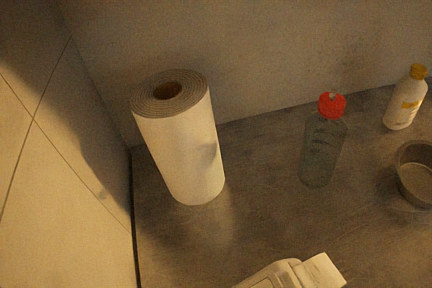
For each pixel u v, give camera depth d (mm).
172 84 369
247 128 599
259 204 474
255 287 340
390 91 640
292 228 437
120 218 431
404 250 379
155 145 366
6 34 210
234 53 492
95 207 345
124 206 470
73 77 366
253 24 455
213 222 460
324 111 360
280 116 614
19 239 176
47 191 237
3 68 199
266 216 457
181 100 336
